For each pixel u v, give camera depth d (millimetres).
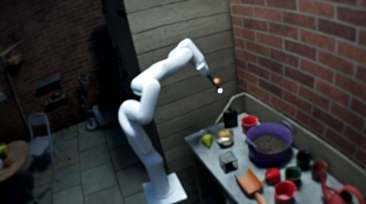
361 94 698
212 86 1558
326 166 936
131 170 2551
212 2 1309
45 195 2286
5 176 1587
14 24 2623
